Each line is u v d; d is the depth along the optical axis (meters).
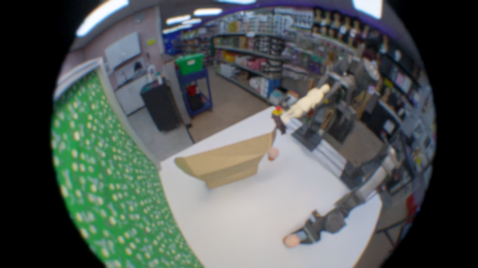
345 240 0.258
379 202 0.321
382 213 0.572
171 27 5.246
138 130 1.836
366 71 0.158
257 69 2.190
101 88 0.180
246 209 0.462
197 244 0.326
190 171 0.307
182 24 5.391
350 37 1.404
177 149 1.581
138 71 2.082
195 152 0.674
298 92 2.042
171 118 1.675
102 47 0.787
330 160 0.613
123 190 0.186
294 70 1.645
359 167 0.394
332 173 0.556
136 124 1.964
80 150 0.064
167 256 0.154
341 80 0.224
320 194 0.485
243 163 0.374
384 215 0.518
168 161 0.616
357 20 0.905
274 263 0.268
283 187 0.533
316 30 2.064
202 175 0.334
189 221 0.400
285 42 1.724
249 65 2.290
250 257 0.298
